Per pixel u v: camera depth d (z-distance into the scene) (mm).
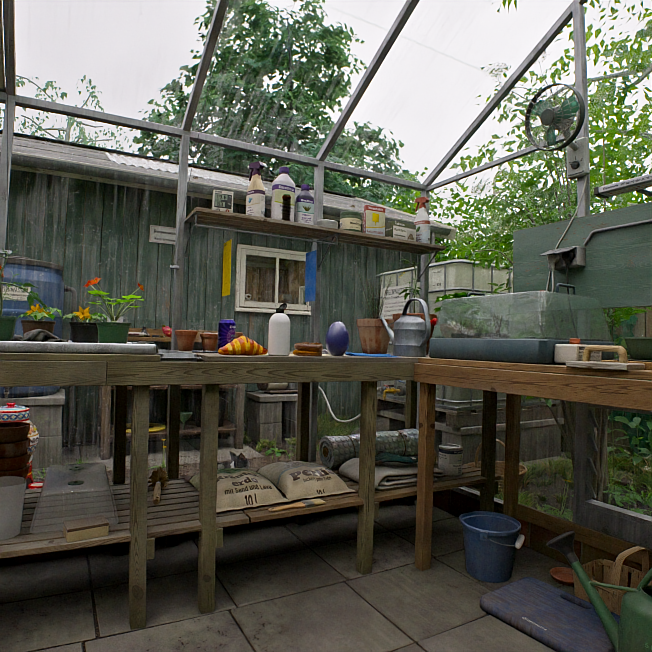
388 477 1875
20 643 1235
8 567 1655
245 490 1652
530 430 3523
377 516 1757
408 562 1832
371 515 1744
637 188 1388
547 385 1309
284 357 1560
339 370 1657
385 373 1751
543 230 1962
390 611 1484
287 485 1760
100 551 1837
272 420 3915
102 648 1242
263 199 2042
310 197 2171
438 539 2061
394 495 1803
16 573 1616
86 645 1250
